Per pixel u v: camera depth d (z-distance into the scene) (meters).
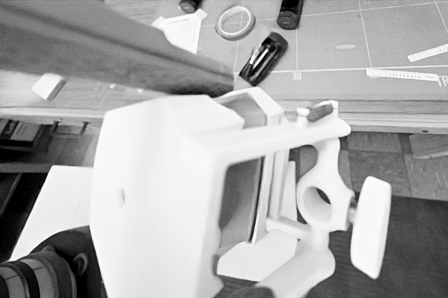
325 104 0.094
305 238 0.097
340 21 0.338
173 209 0.059
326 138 0.088
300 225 0.102
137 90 0.378
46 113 0.415
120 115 0.086
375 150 0.996
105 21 0.053
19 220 1.295
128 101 0.376
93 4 0.053
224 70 0.087
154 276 0.061
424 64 0.275
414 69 0.276
